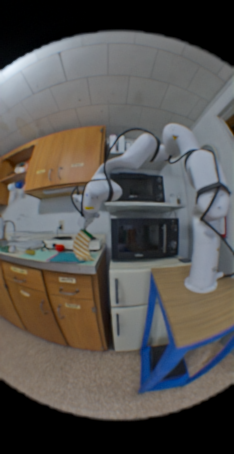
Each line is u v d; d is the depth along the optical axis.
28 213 1.047
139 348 0.523
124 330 0.521
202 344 0.090
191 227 1.084
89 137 0.771
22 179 0.918
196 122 0.628
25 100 0.253
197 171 0.212
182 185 1.142
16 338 0.322
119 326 0.520
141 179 0.850
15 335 0.349
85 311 0.474
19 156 0.900
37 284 0.462
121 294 0.524
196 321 0.140
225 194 0.177
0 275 0.440
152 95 0.459
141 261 0.661
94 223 1.088
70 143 0.762
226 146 0.432
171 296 0.261
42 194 0.919
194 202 0.283
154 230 0.703
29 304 0.452
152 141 0.337
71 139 0.763
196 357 0.282
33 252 0.505
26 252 0.493
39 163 0.745
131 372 0.299
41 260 0.454
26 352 0.240
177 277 0.378
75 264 0.455
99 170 0.412
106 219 1.094
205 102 0.339
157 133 0.968
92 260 0.511
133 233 0.696
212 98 0.253
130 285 0.527
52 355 0.347
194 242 0.301
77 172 0.764
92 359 0.420
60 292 0.430
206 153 0.191
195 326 0.127
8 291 0.451
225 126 0.361
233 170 0.448
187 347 0.093
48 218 1.062
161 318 0.534
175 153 0.368
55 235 1.043
